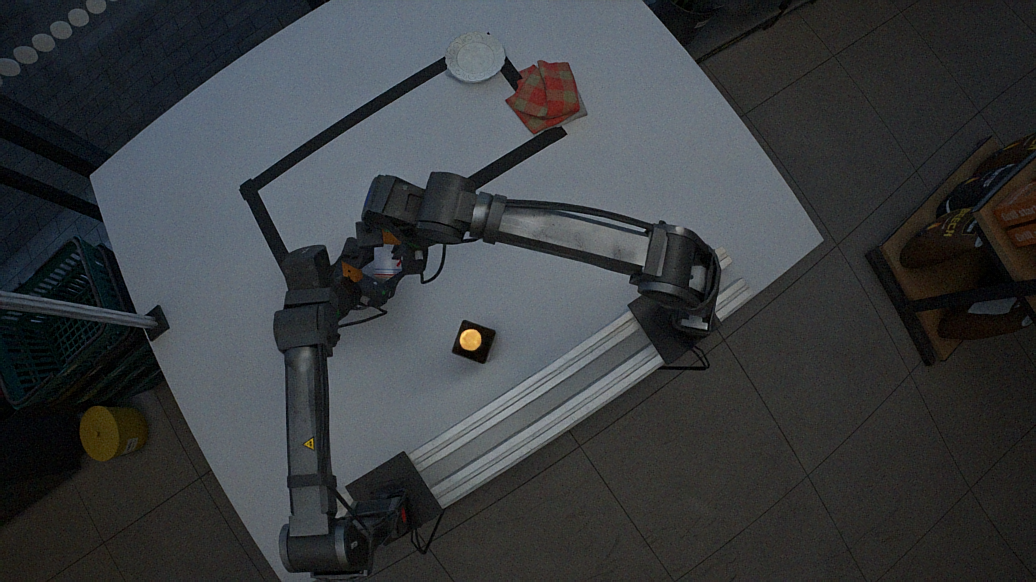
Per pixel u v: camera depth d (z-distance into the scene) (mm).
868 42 1959
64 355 1327
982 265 1715
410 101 1138
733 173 1112
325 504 574
